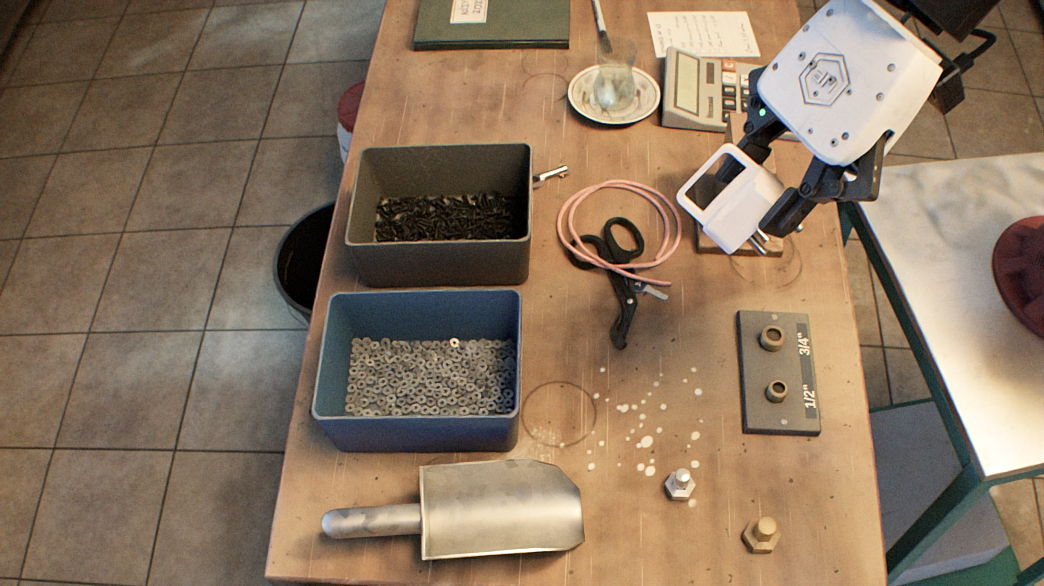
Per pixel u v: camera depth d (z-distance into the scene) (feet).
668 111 3.422
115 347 6.732
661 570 2.756
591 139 3.488
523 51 3.722
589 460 2.908
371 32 8.199
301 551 2.793
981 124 7.659
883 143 1.814
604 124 3.523
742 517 2.823
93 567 5.984
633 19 3.812
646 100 3.537
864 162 1.823
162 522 6.117
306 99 7.816
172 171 7.498
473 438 2.804
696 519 2.822
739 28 3.784
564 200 3.354
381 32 3.802
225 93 7.902
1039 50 8.147
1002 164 3.475
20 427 6.457
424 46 3.705
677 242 3.247
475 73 3.665
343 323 2.966
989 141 7.568
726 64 3.592
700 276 3.201
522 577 2.752
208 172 7.472
